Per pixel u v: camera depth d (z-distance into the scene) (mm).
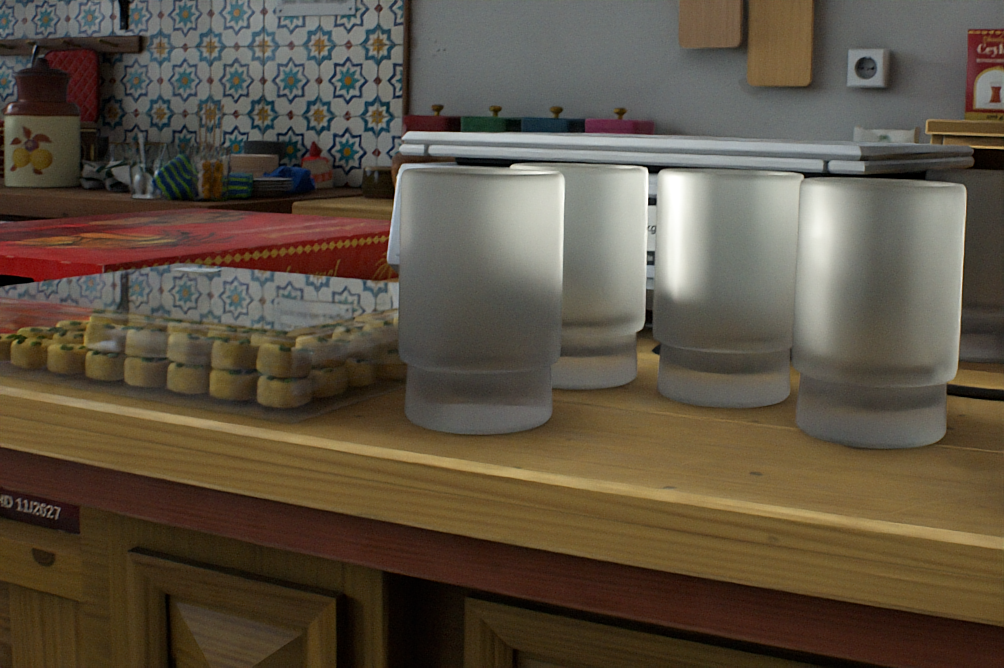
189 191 2162
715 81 2316
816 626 432
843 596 416
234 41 2746
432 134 821
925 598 404
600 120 2267
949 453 500
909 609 408
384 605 547
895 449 505
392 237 823
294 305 665
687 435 521
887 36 2182
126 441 541
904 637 420
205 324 620
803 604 434
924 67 2161
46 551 750
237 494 533
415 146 827
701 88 2328
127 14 2865
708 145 721
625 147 748
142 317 605
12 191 2311
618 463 475
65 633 792
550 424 535
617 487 448
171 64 2824
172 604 597
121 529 607
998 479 463
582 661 533
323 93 2658
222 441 518
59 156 2452
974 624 410
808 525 418
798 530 420
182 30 2804
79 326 660
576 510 453
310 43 2664
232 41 2748
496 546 482
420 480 480
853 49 2165
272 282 901
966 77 2042
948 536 401
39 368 618
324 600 550
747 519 427
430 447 492
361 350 581
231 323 617
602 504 449
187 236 952
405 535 499
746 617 443
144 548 601
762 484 451
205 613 588
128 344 570
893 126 2190
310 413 542
